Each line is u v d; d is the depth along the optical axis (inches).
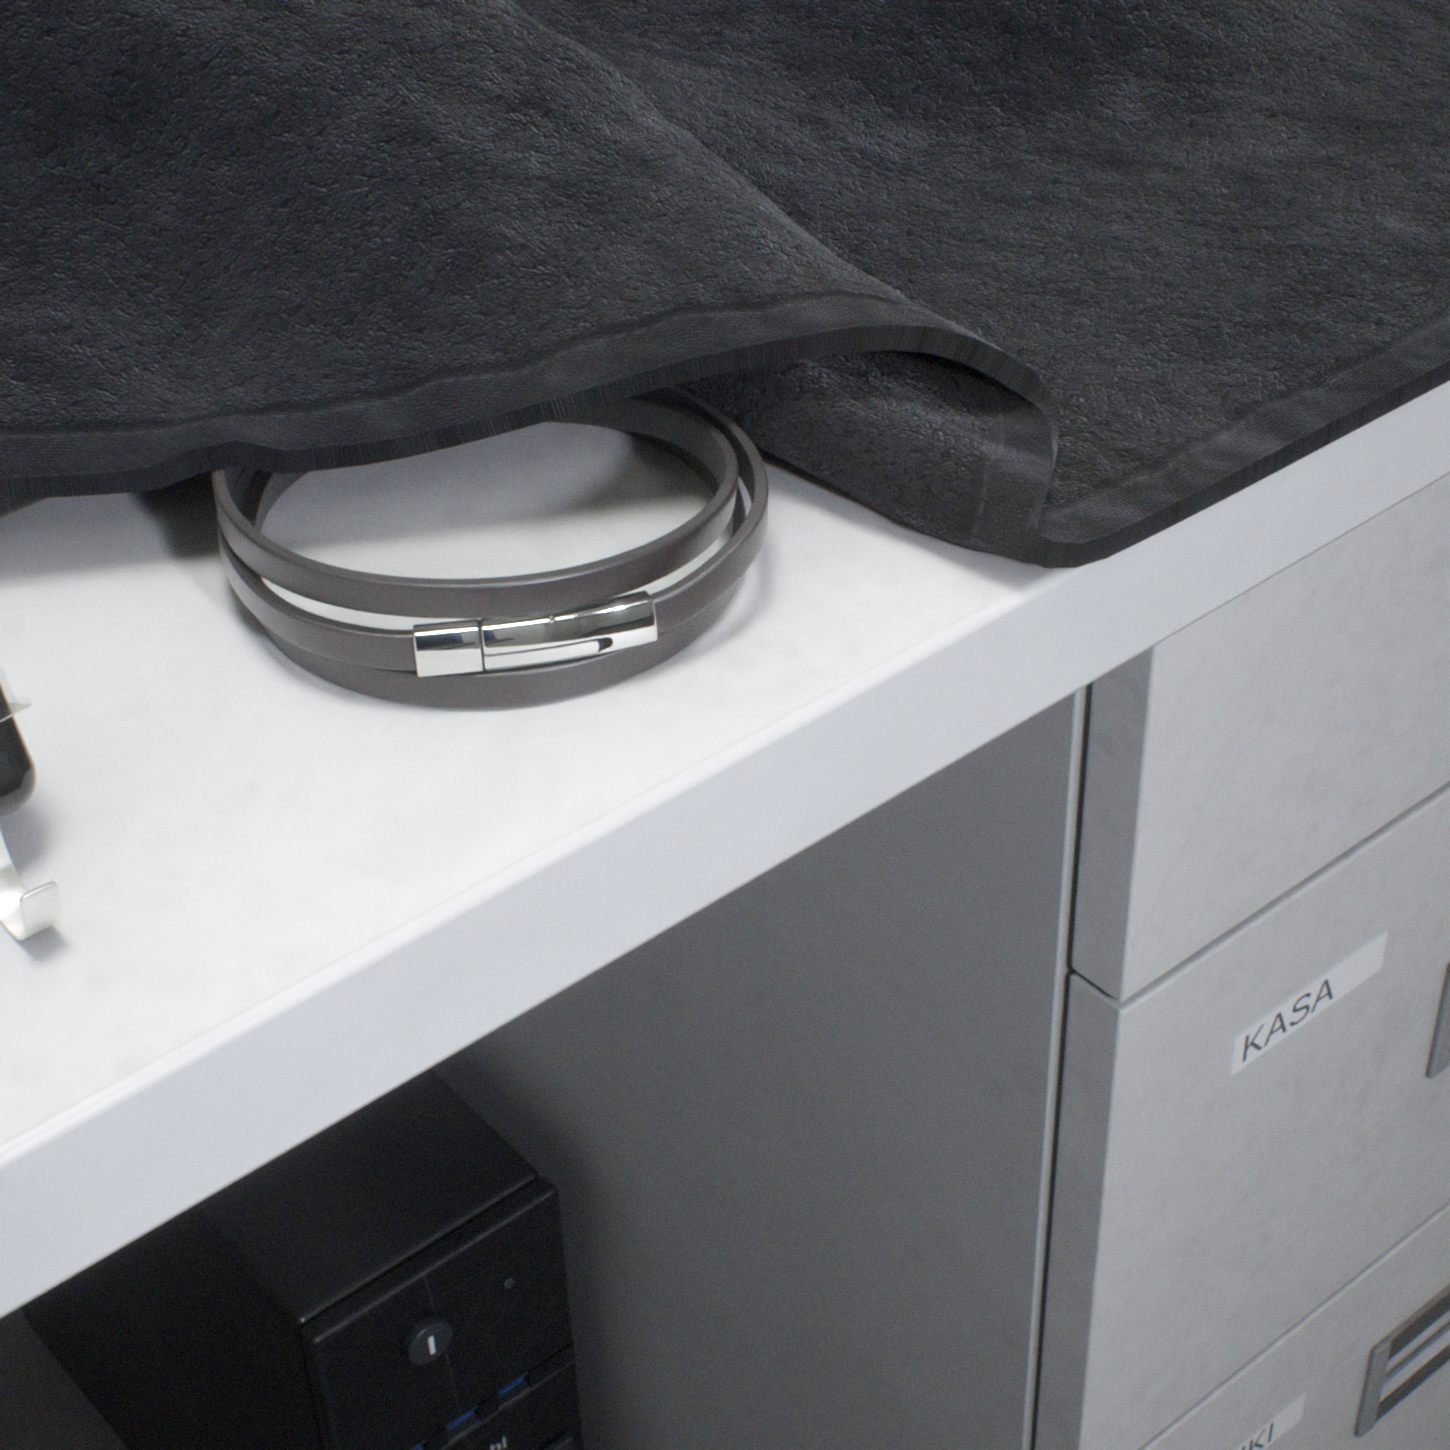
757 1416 35.16
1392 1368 34.69
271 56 15.97
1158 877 23.72
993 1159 27.39
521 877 12.92
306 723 13.83
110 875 12.92
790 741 13.82
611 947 13.65
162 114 15.77
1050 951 24.90
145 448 14.65
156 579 14.89
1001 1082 26.61
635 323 14.93
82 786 13.46
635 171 15.89
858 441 14.87
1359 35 19.56
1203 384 15.97
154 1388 41.35
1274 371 16.07
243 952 12.47
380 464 15.78
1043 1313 28.28
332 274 15.36
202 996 12.24
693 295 15.05
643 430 15.60
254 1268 34.15
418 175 15.63
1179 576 15.56
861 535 15.08
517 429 14.79
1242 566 15.98
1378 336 16.37
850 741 14.17
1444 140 18.45
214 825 13.20
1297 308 16.67
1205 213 17.69
